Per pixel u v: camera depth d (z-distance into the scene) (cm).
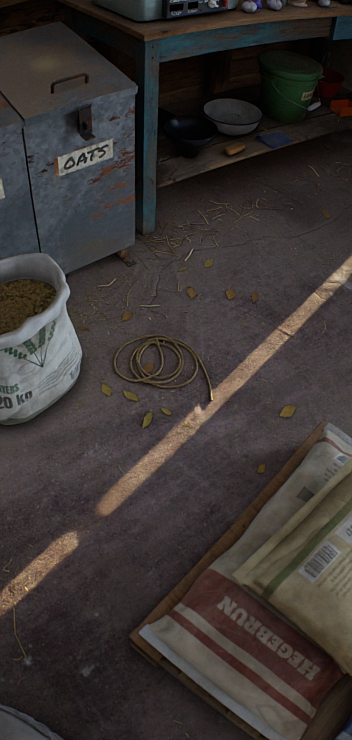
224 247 214.7
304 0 173.1
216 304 197.5
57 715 121.1
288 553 115.0
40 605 137.3
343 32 188.7
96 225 186.8
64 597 139.0
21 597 138.1
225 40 167.1
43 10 184.5
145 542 148.7
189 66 246.7
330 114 245.0
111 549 147.2
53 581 141.2
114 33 163.3
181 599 128.1
